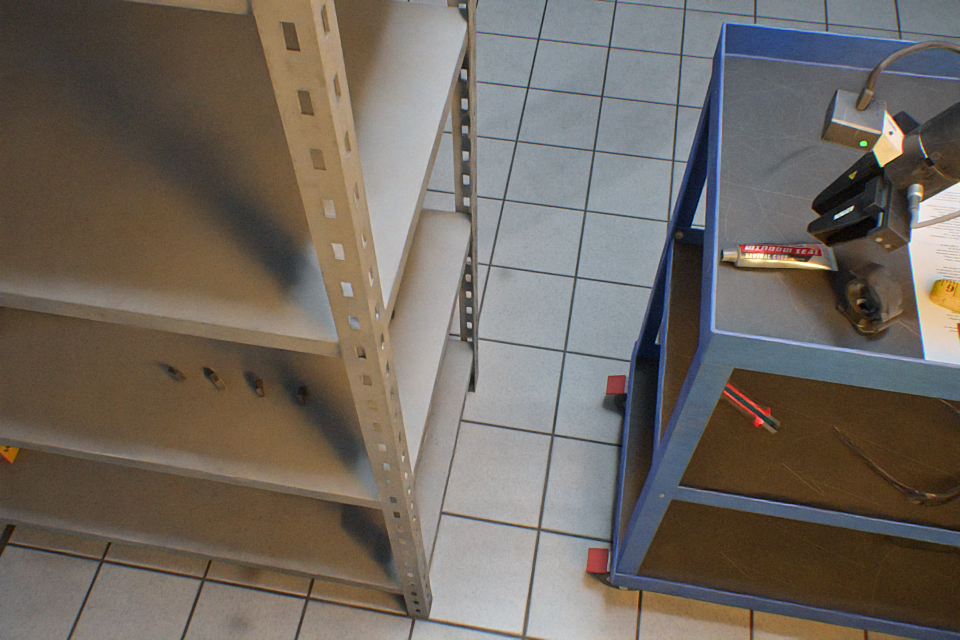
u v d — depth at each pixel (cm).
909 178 72.6
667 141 218.2
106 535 148.1
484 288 193.6
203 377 121.3
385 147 93.0
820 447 117.2
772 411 120.2
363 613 154.4
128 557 160.3
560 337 186.2
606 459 170.5
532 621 153.5
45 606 155.5
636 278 194.8
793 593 141.8
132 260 84.8
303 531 148.3
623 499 150.8
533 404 177.3
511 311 190.0
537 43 239.3
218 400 119.3
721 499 111.1
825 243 81.8
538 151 216.5
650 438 157.2
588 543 161.2
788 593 141.8
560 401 177.7
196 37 103.1
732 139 99.5
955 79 104.8
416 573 132.5
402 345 124.0
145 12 105.7
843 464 115.8
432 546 146.8
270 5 48.7
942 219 69.8
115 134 94.3
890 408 120.4
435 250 133.5
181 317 81.0
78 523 149.3
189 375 121.5
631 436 157.5
